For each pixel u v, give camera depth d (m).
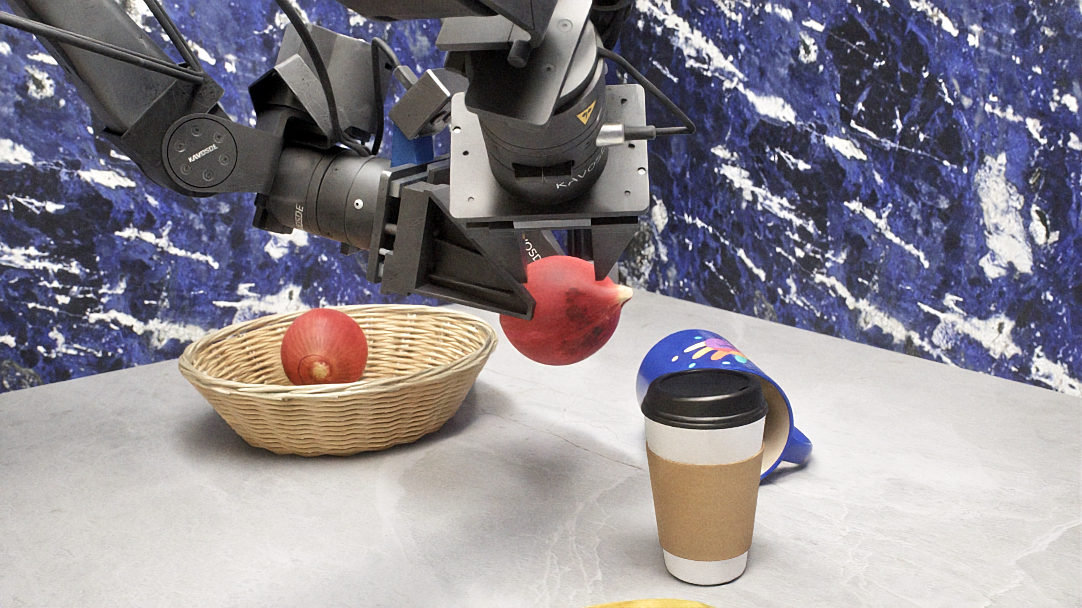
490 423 0.866
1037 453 0.762
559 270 0.698
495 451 0.808
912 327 0.984
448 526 0.688
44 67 0.970
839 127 1.012
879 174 0.985
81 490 0.769
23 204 0.979
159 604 0.608
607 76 1.264
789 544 0.646
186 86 0.682
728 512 0.584
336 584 0.621
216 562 0.654
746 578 0.608
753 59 1.082
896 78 0.954
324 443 0.795
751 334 1.080
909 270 0.977
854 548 0.637
